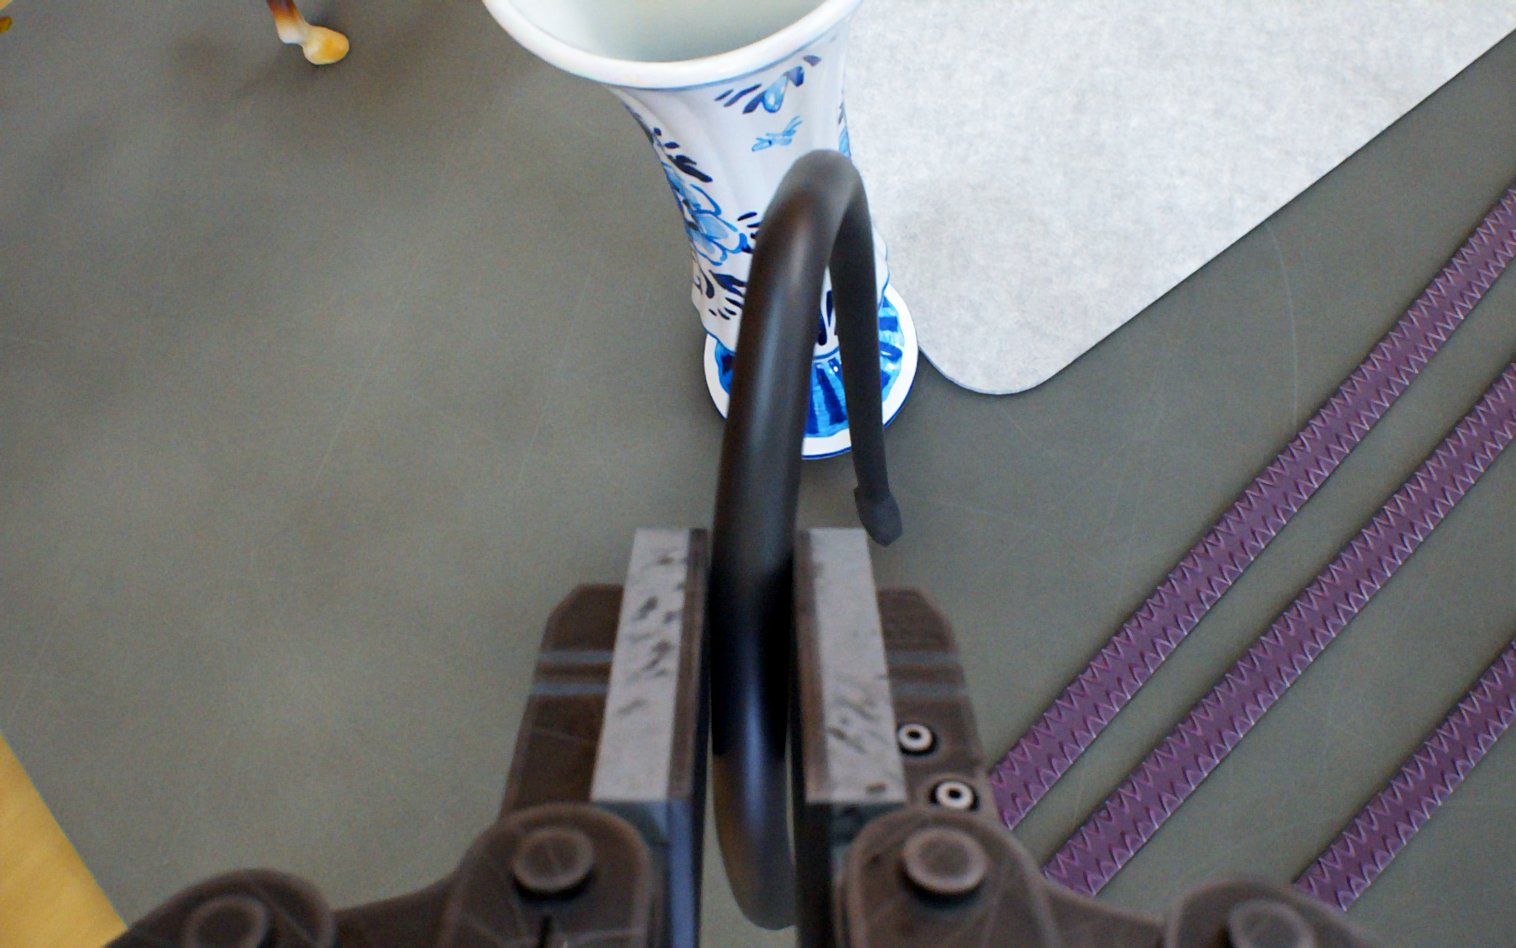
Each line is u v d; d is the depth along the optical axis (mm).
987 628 326
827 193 123
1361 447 330
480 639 340
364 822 327
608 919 72
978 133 371
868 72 382
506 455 357
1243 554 323
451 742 331
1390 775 303
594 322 367
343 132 399
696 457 350
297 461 363
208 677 345
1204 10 377
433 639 341
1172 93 368
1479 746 301
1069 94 372
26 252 399
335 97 404
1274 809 304
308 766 333
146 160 405
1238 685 312
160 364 379
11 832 342
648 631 98
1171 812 304
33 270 396
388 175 392
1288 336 343
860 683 93
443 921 72
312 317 378
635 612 100
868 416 243
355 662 341
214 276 387
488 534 349
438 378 367
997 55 379
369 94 403
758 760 115
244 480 363
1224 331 345
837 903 80
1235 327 345
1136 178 361
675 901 87
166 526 361
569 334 367
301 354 375
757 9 234
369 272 381
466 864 76
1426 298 340
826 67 201
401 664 340
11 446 376
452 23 409
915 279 358
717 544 107
